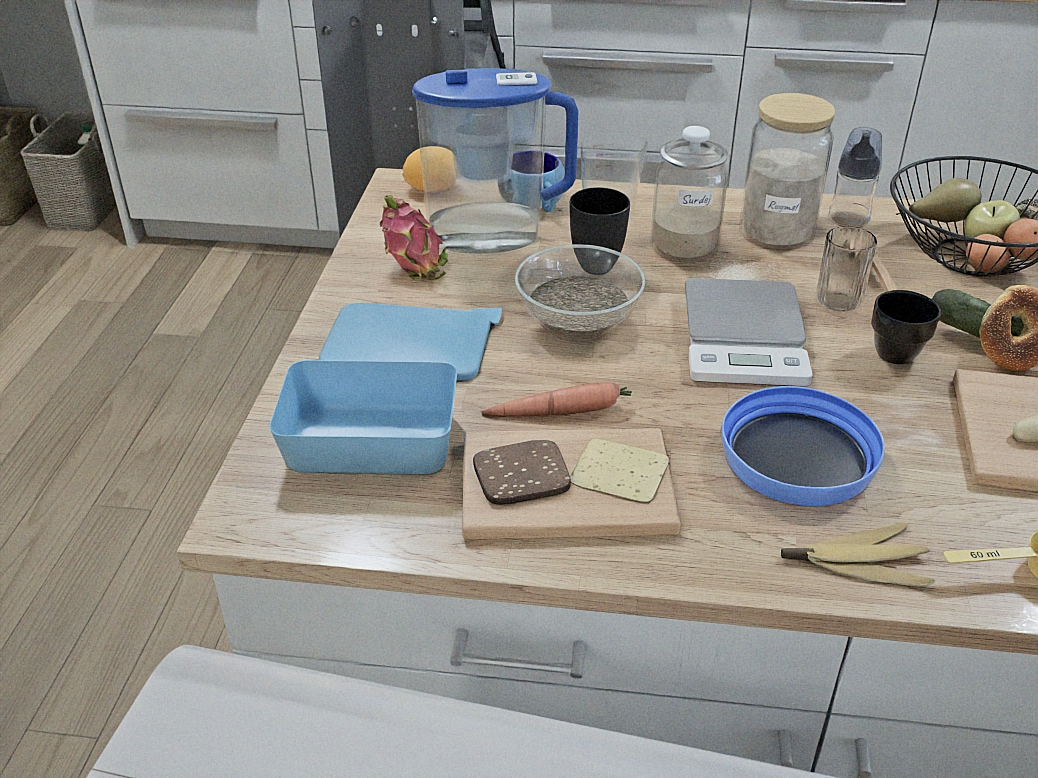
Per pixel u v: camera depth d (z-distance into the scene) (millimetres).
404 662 1219
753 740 1224
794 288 1478
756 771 697
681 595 1074
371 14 1998
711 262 1581
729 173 2994
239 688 739
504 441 1234
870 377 1359
